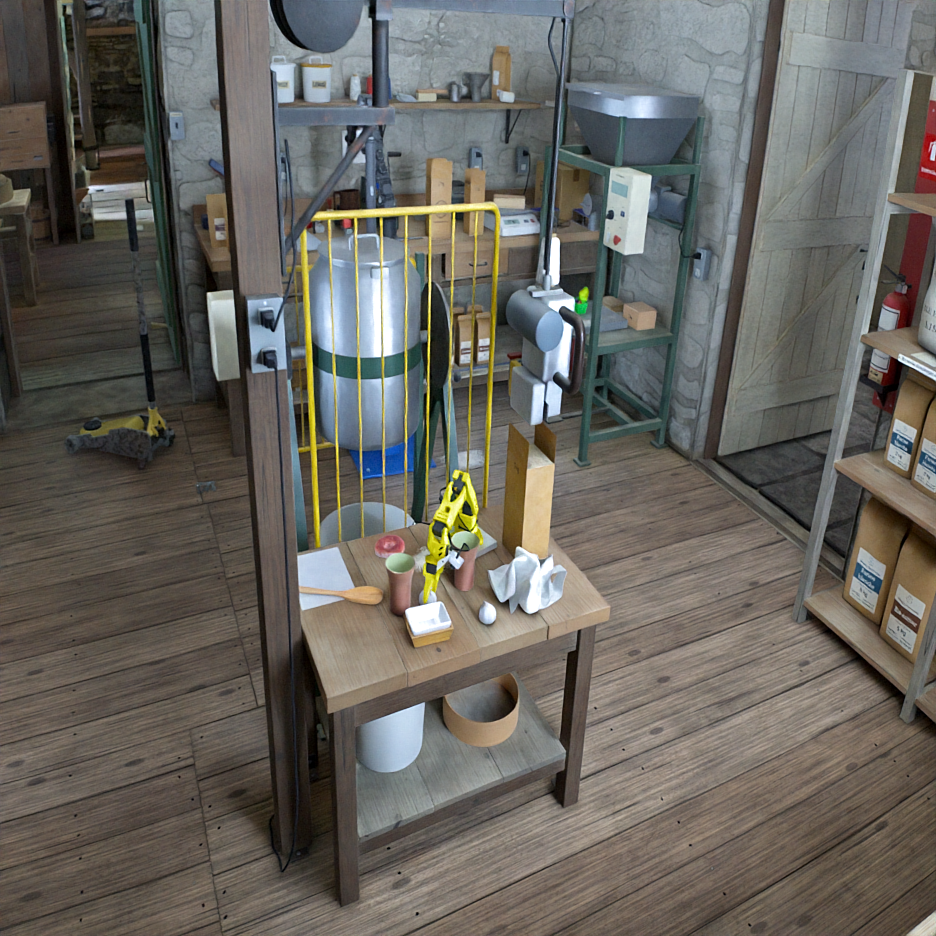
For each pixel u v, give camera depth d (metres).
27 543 3.515
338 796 2.035
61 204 7.967
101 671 2.885
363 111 1.709
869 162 4.282
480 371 4.831
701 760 2.691
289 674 2.093
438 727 2.462
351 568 2.311
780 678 3.047
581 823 2.456
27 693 2.765
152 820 2.380
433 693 2.085
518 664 2.196
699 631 3.257
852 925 2.194
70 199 7.940
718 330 4.245
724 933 2.175
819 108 3.979
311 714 2.495
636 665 3.066
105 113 12.475
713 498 4.172
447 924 2.164
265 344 1.711
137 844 2.306
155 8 4.304
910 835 2.452
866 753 2.744
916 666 2.800
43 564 3.396
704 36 3.979
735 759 2.702
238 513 3.814
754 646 3.199
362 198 4.627
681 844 2.412
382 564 2.337
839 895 2.277
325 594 2.191
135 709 2.746
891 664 2.967
